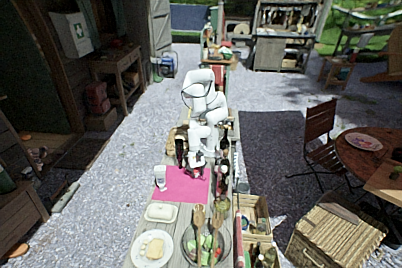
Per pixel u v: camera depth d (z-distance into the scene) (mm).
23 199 1829
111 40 3829
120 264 1781
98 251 1856
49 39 2548
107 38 3696
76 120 3116
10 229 1786
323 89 4702
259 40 5166
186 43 7847
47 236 1977
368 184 1523
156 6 5811
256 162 2808
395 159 1749
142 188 2409
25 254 1874
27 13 2429
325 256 1518
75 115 3072
